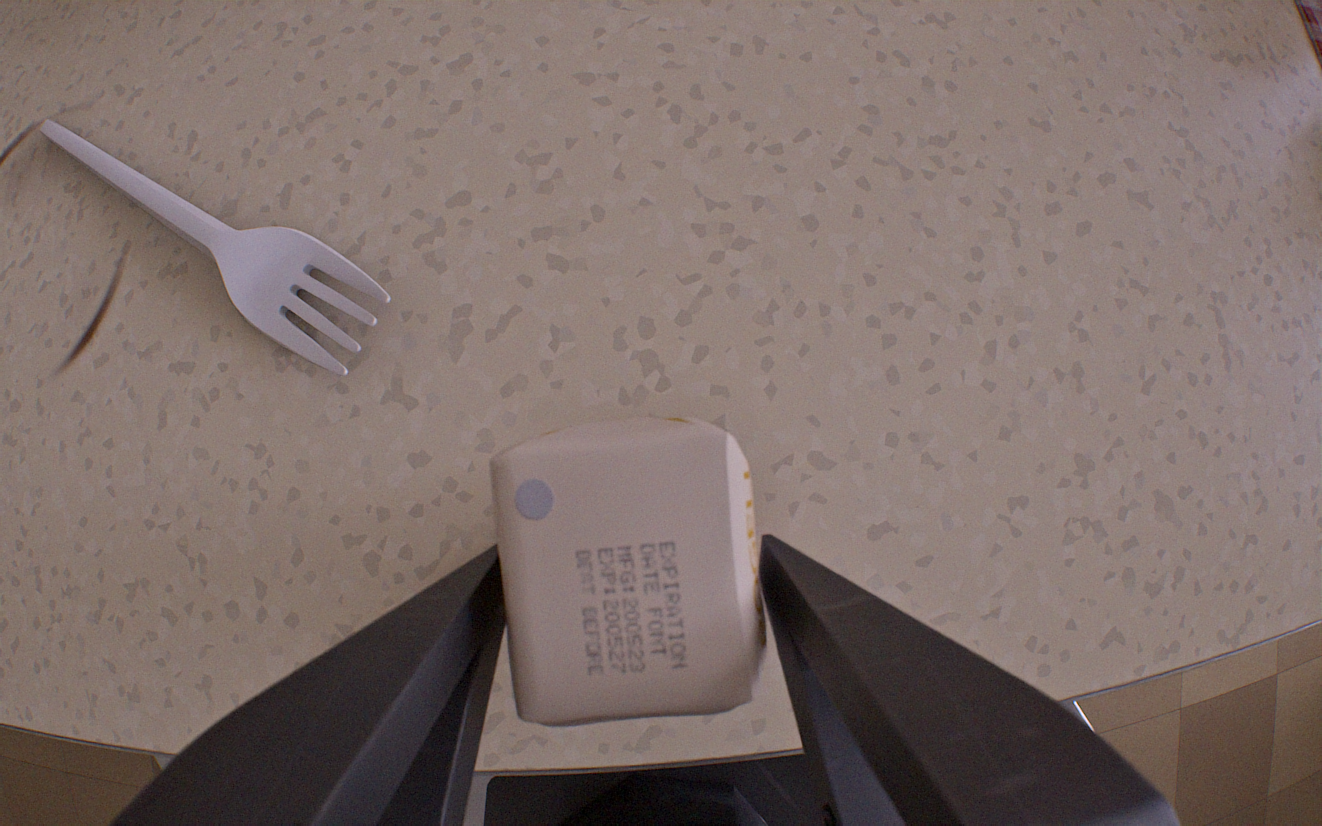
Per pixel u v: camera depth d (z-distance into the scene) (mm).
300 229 207
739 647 92
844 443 199
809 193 207
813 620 90
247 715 63
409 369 202
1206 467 197
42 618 194
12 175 213
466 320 204
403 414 201
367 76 213
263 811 50
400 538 197
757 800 329
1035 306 203
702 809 296
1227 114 211
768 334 203
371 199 208
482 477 199
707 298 204
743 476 100
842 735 90
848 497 198
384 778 65
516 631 93
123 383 203
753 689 91
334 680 72
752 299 204
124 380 203
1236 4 218
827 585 95
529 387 201
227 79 214
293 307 198
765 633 103
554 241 206
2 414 202
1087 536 196
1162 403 200
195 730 191
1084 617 193
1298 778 888
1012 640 193
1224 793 892
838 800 83
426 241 206
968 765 57
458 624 90
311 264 200
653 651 91
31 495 199
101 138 213
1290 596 192
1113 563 195
